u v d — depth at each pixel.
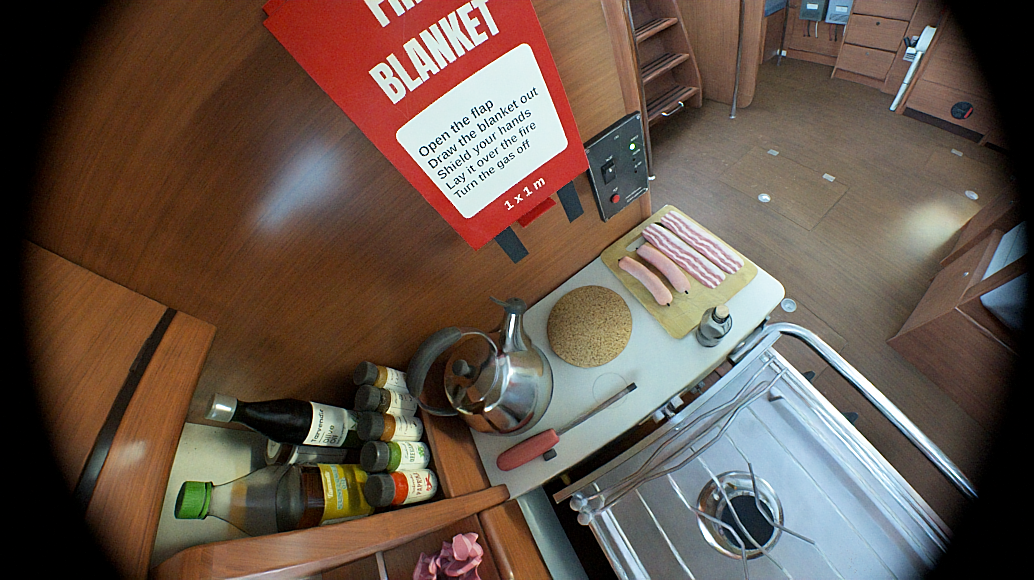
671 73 1.690
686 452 0.320
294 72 0.158
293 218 0.228
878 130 1.031
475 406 0.334
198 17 0.103
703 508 0.267
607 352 0.396
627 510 0.311
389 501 0.253
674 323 0.371
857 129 1.105
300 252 0.252
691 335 0.361
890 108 1.032
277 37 0.116
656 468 0.290
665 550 0.263
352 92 0.159
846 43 1.134
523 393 0.350
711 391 0.287
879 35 0.929
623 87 0.294
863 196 0.947
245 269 0.229
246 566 0.096
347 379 0.415
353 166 0.228
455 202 0.258
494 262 0.397
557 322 0.461
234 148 0.166
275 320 0.283
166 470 0.128
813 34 1.406
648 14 1.447
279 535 0.121
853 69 1.194
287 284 0.265
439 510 0.230
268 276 0.248
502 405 0.334
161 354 0.171
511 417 0.345
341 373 0.399
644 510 0.302
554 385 0.414
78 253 0.125
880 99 1.098
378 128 0.184
